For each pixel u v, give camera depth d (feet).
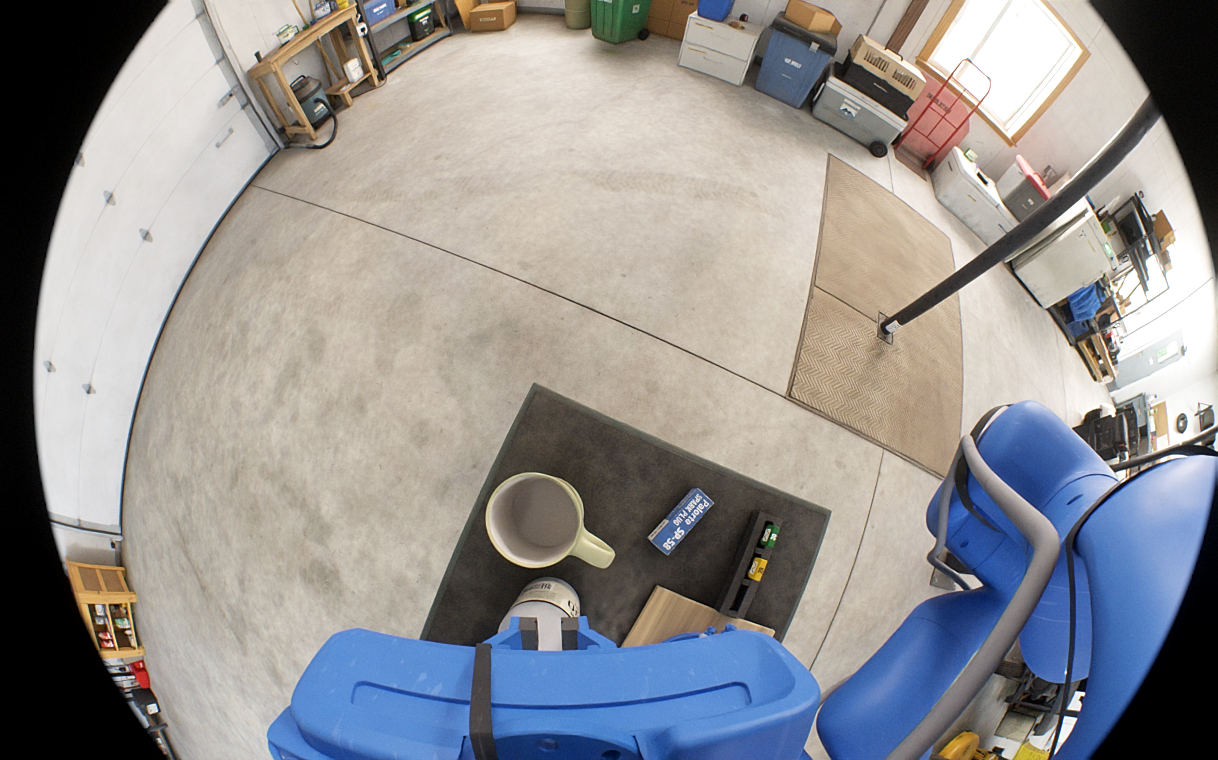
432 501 3.776
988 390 5.166
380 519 3.615
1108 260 3.188
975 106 4.412
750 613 1.426
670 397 4.431
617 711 0.299
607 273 4.839
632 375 4.463
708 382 4.536
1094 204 3.379
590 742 0.220
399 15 4.950
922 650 0.547
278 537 3.247
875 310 5.190
